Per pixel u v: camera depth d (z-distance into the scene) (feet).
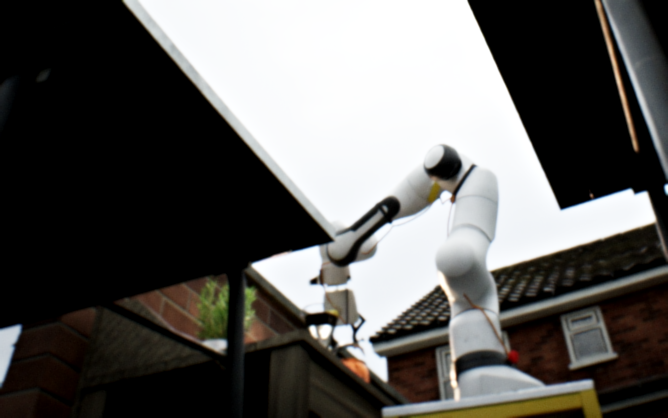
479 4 2.286
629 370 30.270
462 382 4.253
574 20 2.365
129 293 3.418
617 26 1.360
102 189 3.055
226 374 2.781
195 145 2.908
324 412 4.111
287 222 3.314
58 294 3.517
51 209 3.126
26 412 4.184
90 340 4.695
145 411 4.691
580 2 2.316
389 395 9.707
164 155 2.935
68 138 2.825
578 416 3.831
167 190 2.863
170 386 4.433
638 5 1.372
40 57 2.440
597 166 2.908
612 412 19.925
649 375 29.770
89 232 3.261
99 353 4.578
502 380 4.163
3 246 3.296
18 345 4.649
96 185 3.034
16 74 2.272
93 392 4.377
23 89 2.253
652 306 32.059
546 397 3.695
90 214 3.169
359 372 5.085
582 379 30.774
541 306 33.201
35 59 2.444
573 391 3.687
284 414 3.795
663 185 2.653
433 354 34.458
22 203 3.084
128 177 2.693
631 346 31.042
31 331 4.706
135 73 2.620
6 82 2.215
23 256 3.362
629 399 19.751
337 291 6.147
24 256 3.362
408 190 6.026
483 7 2.295
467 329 4.492
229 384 2.737
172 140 2.878
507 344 33.364
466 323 4.528
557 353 32.133
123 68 2.599
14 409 4.237
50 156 2.889
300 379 3.945
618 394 19.703
